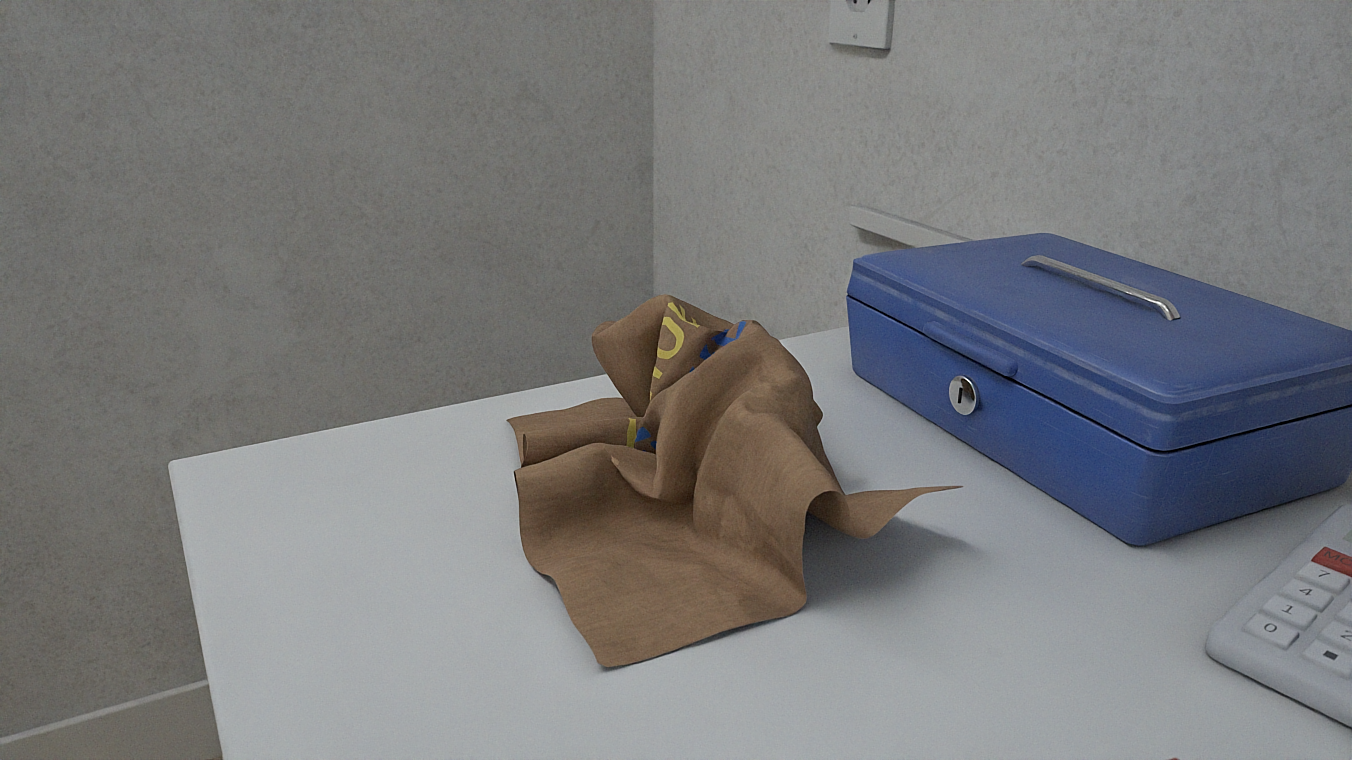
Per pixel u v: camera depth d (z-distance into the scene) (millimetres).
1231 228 657
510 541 462
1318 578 405
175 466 527
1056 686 371
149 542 1189
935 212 898
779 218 1114
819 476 389
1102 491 465
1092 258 614
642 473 465
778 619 408
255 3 1052
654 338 533
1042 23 759
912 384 590
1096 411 458
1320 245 609
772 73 1076
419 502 494
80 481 1127
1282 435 464
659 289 1403
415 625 402
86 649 1194
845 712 357
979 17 812
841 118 989
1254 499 480
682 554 448
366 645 390
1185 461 439
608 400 592
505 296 1309
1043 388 486
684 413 463
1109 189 735
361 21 1109
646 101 1314
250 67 1070
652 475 466
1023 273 582
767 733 347
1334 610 390
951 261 604
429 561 446
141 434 1143
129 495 1159
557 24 1220
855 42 937
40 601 1149
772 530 411
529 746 341
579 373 1405
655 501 474
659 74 1292
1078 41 734
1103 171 736
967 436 553
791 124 1063
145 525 1180
